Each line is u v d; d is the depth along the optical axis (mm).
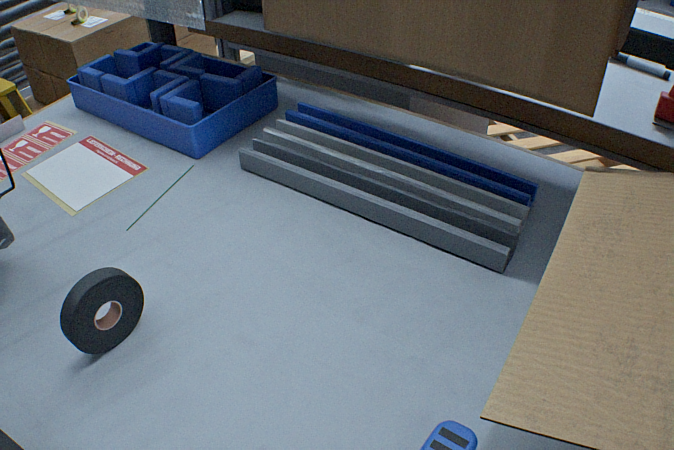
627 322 312
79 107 948
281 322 560
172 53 955
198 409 481
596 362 295
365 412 475
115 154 822
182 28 2513
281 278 608
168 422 470
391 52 520
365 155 742
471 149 800
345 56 986
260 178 758
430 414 471
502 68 459
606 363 292
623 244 372
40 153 840
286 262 628
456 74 491
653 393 265
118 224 691
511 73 456
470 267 611
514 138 2224
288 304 578
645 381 273
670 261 342
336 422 469
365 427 464
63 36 2107
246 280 608
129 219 698
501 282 591
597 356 298
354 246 645
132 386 500
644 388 269
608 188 435
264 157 734
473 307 566
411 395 487
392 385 496
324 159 751
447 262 619
